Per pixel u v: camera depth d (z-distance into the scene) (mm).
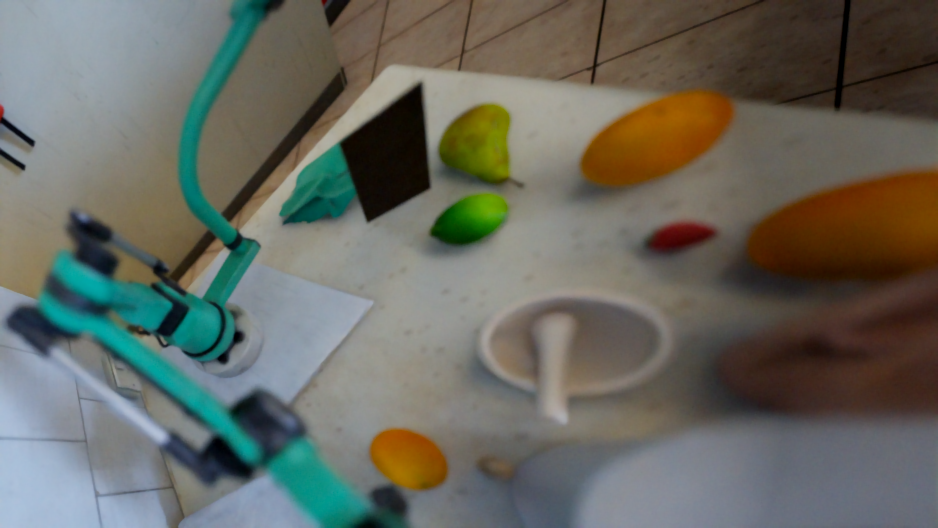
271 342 486
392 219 403
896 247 164
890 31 570
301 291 465
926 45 545
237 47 284
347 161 337
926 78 540
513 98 336
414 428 339
